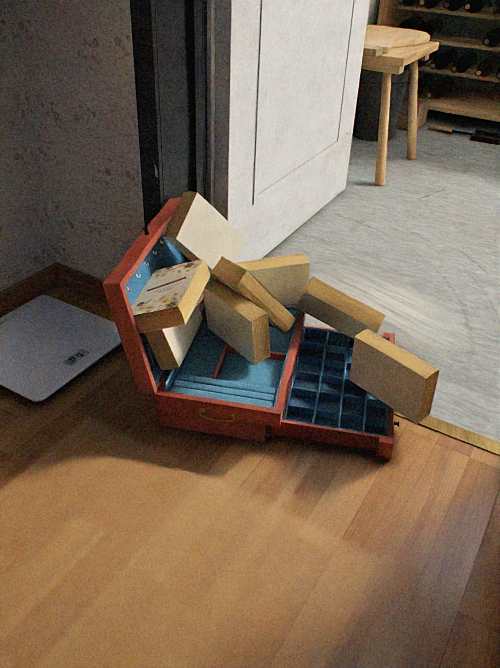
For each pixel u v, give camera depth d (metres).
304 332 1.432
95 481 1.086
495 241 1.953
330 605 0.908
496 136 2.870
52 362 1.321
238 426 1.165
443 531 1.025
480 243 1.937
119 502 1.050
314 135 1.850
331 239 1.922
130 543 0.983
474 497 1.087
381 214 2.096
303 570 0.955
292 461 1.142
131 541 0.986
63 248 1.583
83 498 1.054
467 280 1.737
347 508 1.057
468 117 3.153
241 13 1.297
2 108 1.336
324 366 1.342
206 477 1.103
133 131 1.280
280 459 1.145
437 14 3.215
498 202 2.223
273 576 0.944
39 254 1.566
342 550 0.987
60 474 1.096
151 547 0.979
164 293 1.132
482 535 1.021
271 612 0.896
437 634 0.877
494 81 2.963
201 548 0.980
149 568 0.948
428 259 1.834
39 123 1.412
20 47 1.327
